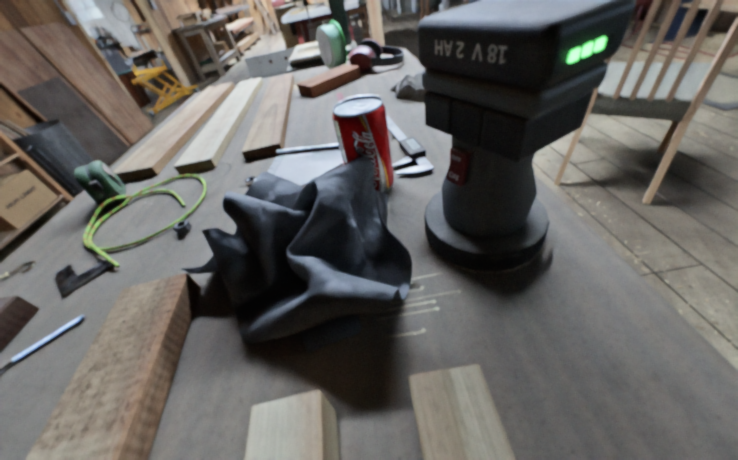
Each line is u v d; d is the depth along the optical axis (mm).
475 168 237
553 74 155
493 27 166
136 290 297
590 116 2132
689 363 198
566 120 199
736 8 2419
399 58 866
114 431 198
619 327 222
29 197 2138
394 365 229
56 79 2782
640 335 216
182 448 210
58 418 211
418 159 442
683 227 1280
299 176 459
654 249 1223
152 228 434
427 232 310
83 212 509
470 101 207
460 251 272
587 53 159
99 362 241
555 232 302
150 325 260
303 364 242
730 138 1681
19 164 2433
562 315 236
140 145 726
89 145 2888
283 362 246
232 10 6958
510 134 189
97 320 316
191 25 4961
